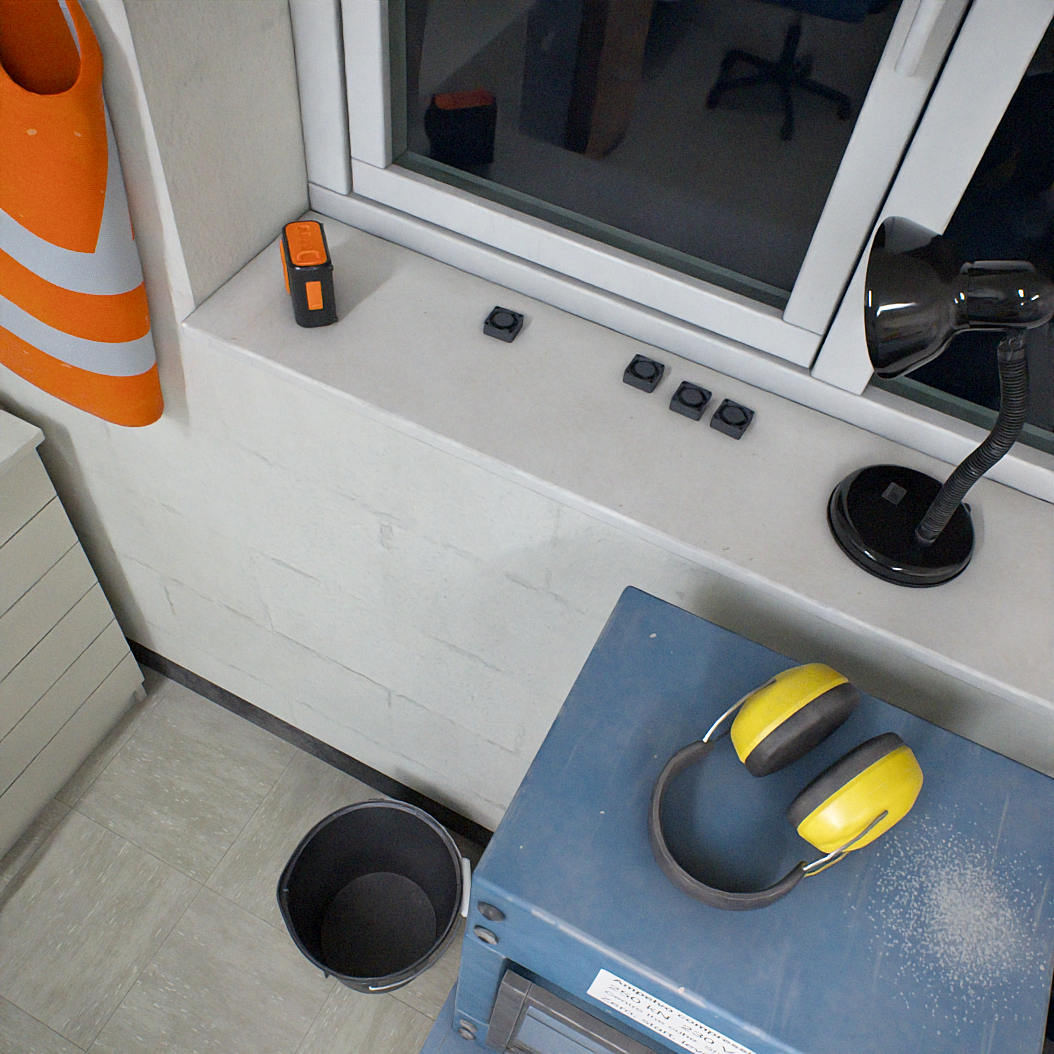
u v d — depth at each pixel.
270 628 1.561
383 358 1.009
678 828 0.692
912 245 0.698
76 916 1.699
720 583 0.959
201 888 1.745
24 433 1.320
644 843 0.683
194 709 1.952
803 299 0.946
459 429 0.958
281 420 1.115
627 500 0.921
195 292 1.026
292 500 1.234
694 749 0.682
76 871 1.744
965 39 0.720
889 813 0.641
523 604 1.156
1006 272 0.679
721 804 0.706
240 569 1.454
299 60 1.011
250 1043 1.604
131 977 1.648
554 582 1.092
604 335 1.061
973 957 0.655
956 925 0.667
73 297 0.948
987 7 0.700
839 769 0.646
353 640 1.448
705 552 0.893
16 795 1.650
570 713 0.739
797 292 0.943
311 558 1.323
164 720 1.932
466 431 0.957
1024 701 0.834
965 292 0.692
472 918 0.723
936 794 0.725
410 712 1.541
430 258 1.116
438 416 0.966
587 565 1.040
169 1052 1.586
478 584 1.171
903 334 0.703
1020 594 0.894
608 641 0.781
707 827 0.694
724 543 0.900
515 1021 0.829
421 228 1.097
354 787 1.883
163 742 1.904
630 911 0.654
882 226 0.710
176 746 1.902
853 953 0.650
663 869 0.659
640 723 0.739
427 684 1.438
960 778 0.734
